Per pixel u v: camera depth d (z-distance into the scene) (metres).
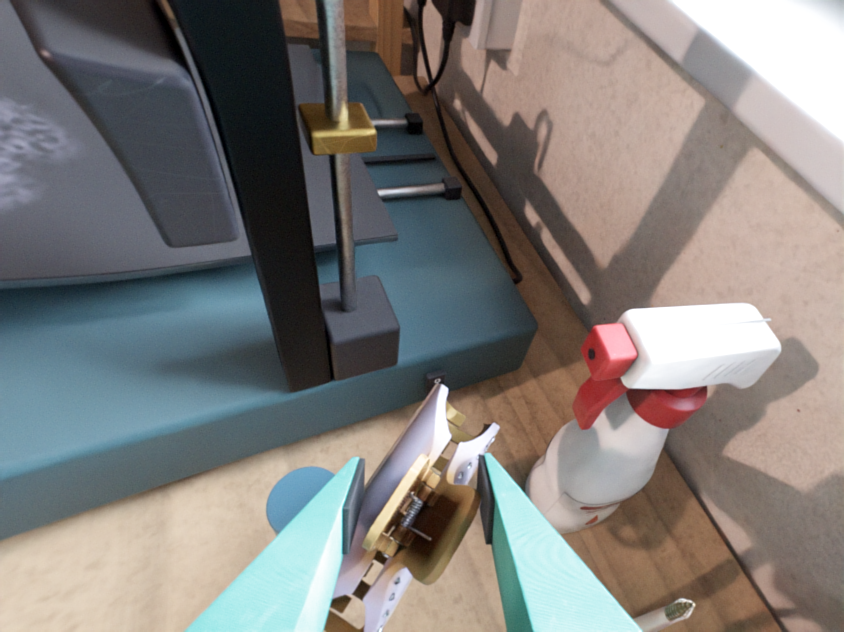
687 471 0.393
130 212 0.262
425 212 0.378
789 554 0.325
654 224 0.360
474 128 0.577
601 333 0.172
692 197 0.325
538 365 0.412
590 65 0.380
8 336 0.247
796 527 0.315
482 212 0.513
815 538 0.305
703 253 0.328
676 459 0.402
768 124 0.229
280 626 0.086
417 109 0.595
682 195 0.331
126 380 0.245
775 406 0.307
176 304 0.276
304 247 0.189
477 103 0.555
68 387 0.238
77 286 0.268
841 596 0.299
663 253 0.359
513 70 0.475
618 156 0.376
